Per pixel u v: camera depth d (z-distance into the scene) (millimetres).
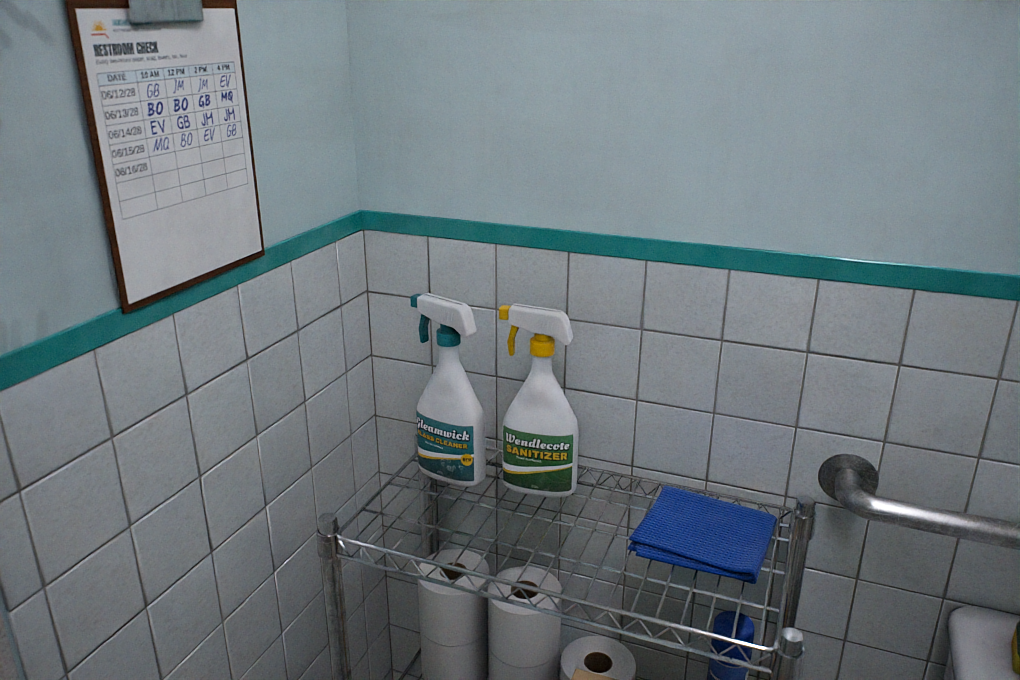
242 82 947
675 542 1030
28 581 778
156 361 892
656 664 1332
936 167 936
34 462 766
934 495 1066
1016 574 1062
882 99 932
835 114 956
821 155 977
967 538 991
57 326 775
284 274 1083
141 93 813
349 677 1160
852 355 1042
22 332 741
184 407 943
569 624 1370
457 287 1222
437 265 1222
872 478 1087
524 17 1050
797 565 1131
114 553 874
